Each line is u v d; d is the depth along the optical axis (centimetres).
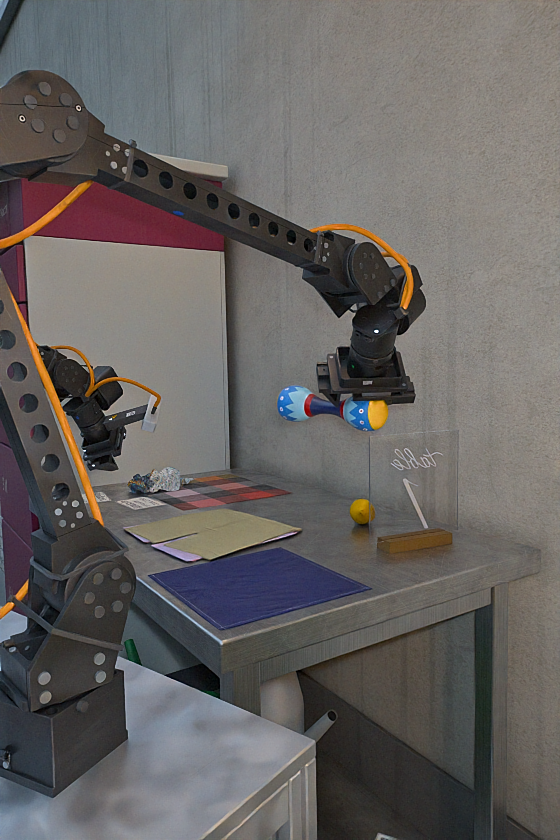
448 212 122.0
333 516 130.1
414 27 126.1
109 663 56.5
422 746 137.8
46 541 55.7
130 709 64.9
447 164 121.4
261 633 76.9
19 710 53.4
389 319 81.0
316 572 96.5
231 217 69.0
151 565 101.6
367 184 140.3
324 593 88.0
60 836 48.0
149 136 237.2
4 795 52.6
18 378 55.1
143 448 180.0
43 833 48.3
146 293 177.4
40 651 52.5
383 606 87.6
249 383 188.6
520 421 111.7
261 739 59.4
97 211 168.5
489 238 114.6
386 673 146.0
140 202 174.7
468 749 127.0
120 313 173.7
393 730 145.3
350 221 145.8
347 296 81.6
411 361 132.7
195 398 187.7
